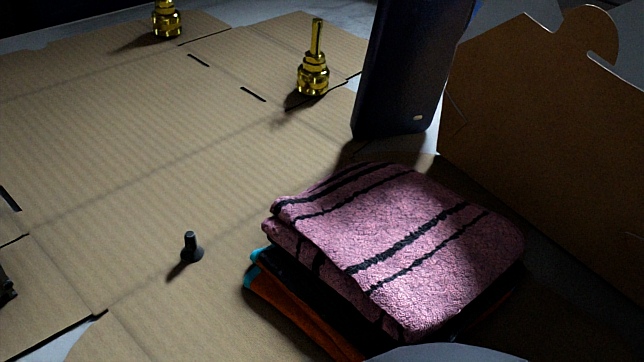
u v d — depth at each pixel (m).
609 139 0.302
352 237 0.312
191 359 0.276
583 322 0.316
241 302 0.307
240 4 0.676
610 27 0.275
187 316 0.297
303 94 0.502
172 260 0.328
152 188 0.379
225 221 0.359
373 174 0.366
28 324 0.285
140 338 0.284
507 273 0.319
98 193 0.371
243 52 0.562
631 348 0.304
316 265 0.298
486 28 0.402
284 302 0.302
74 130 0.427
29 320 0.287
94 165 0.394
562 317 0.318
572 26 0.293
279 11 0.668
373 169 0.372
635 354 0.301
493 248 0.317
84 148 0.410
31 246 0.328
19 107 0.447
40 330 0.282
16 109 0.444
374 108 0.425
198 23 0.612
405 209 0.336
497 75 0.356
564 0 0.792
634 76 0.430
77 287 0.307
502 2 0.399
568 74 0.308
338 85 0.523
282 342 0.289
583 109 0.309
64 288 0.305
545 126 0.338
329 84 0.522
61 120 0.437
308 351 0.286
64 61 0.516
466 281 0.293
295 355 0.283
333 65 0.556
